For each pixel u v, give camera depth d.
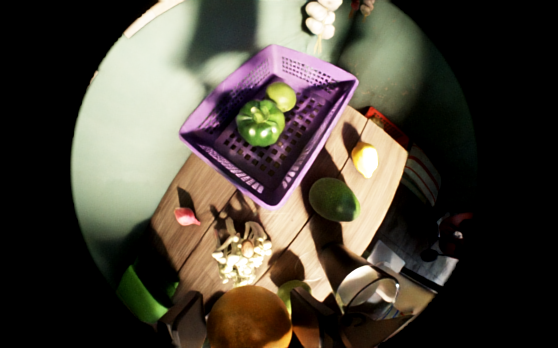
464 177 0.513
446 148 0.589
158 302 0.121
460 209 0.671
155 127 0.164
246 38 0.186
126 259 0.194
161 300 0.134
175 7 0.062
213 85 0.215
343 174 0.248
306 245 0.224
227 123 0.274
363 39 0.529
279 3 0.154
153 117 0.151
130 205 0.178
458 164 0.534
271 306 0.051
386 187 0.236
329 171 0.251
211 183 0.257
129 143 0.133
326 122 0.225
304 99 0.284
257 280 0.218
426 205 0.908
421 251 0.803
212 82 0.208
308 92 0.288
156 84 0.124
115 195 0.137
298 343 0.676
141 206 0.208
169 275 0.205
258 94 0.293
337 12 0.298
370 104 0.960
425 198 0.833
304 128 0.272
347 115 0.275
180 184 0.260
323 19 0.186
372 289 0.105
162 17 0.061
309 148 0.217
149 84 0.115
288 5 0.170
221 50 0.171
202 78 0.184
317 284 0.204
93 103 0.056
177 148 0.234
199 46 0.135
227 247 0.220
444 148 0.608
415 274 0.585
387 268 0.301
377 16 0.329
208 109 0.216
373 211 0.228
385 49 0.487
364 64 0.692
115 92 0.077
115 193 0.136
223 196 0.250
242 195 0.249
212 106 0.220
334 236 0.224
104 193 0.114
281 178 0.249
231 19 0.132
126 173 0.148
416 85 0.512
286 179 0.219
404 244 0.854
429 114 0.570
